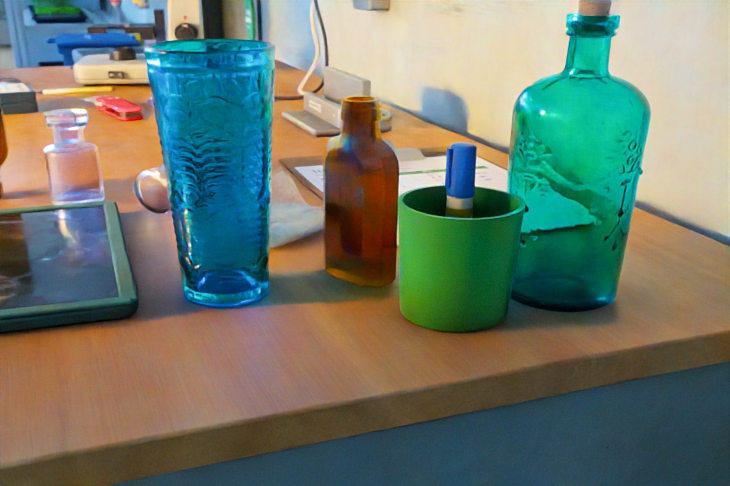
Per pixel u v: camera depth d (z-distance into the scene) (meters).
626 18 0.841
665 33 0.794
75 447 0.410
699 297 0.593
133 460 0.420
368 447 0.493
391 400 0.464
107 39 3.657
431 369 0.488
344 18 1.564
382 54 1.426
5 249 0.643
